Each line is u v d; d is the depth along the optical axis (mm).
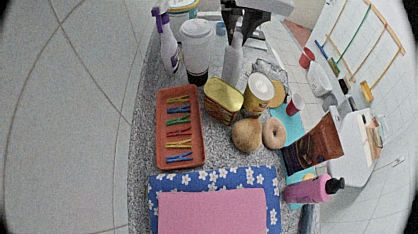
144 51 380
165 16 287
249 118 322
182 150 334
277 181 275
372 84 549
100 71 168
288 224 251
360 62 702
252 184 270
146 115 354
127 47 263
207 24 282
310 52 1659
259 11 185
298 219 252
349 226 176
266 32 2130
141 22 335
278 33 2176
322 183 159
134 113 298
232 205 224
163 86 418
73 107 108
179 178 276
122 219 184
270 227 229
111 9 170
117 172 205
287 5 119
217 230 205
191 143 342
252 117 350
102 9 143
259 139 301
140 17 322
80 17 96
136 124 287
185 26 278
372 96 564
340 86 1127
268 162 325
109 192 167
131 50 286
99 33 150
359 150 316
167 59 372
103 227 125
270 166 291
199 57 315
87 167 126
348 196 373
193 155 329
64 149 87
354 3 473
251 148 300
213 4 1035
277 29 2251
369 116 409
